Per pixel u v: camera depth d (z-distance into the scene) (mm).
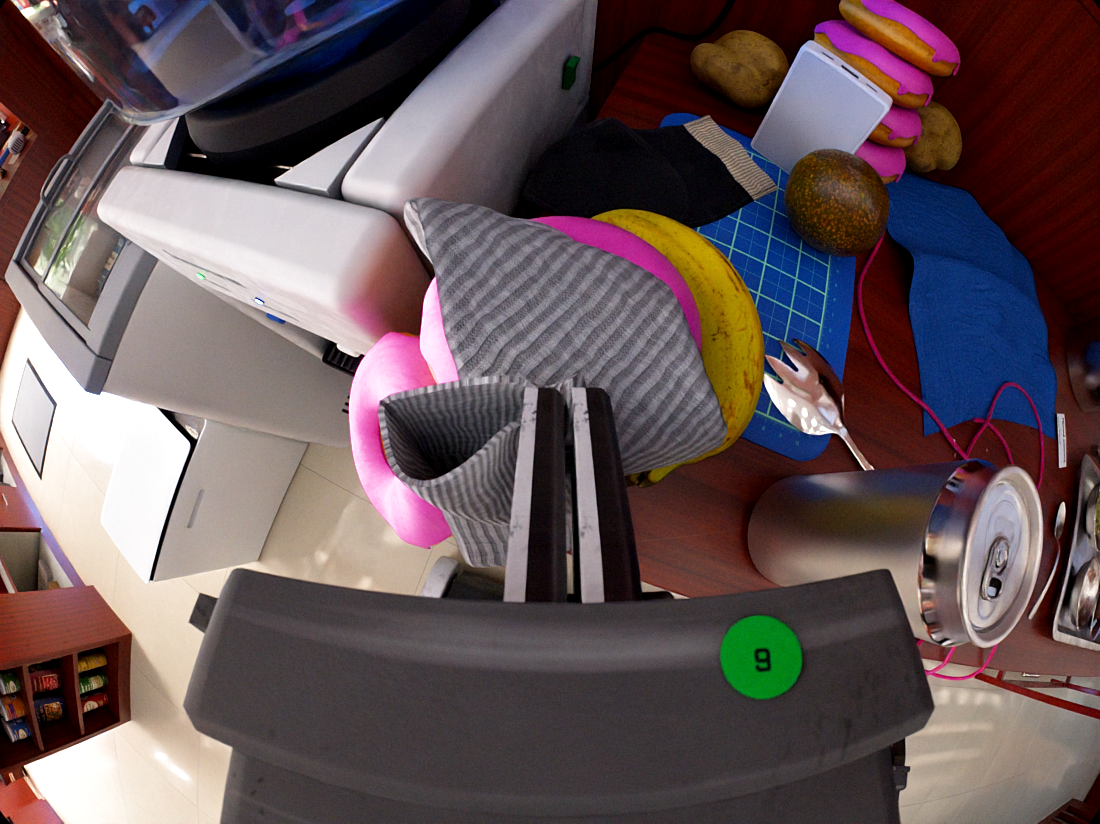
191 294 437
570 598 65
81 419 1161
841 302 253
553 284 124
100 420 1160
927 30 121
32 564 896
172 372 448
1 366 1232
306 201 172
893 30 138
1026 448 235
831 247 218
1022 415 239
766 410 240
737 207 263
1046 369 240
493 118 204
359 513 1110
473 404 113
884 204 184
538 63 215
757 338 182
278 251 166
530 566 61
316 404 867
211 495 785
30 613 591
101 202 184
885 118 195
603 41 348
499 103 201
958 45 146
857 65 174
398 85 188
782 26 244
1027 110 139
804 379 236
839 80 172
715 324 187
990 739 854
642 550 230
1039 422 234
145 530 642
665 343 126
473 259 118
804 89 197
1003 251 259
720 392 187
